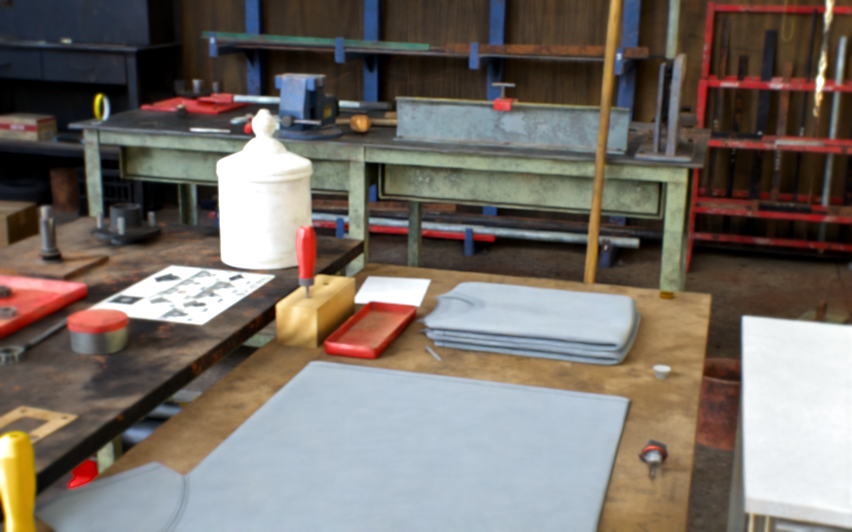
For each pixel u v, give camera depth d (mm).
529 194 3404
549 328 1831
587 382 1694
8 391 1494
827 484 1499
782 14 5313
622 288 2189
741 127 5495
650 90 5566
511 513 1279
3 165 6699
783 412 1735
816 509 1438
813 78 5349
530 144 3378
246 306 1872
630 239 5359
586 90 5651
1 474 1026
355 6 5864
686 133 3686
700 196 5634
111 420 1409
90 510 1271
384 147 3348
